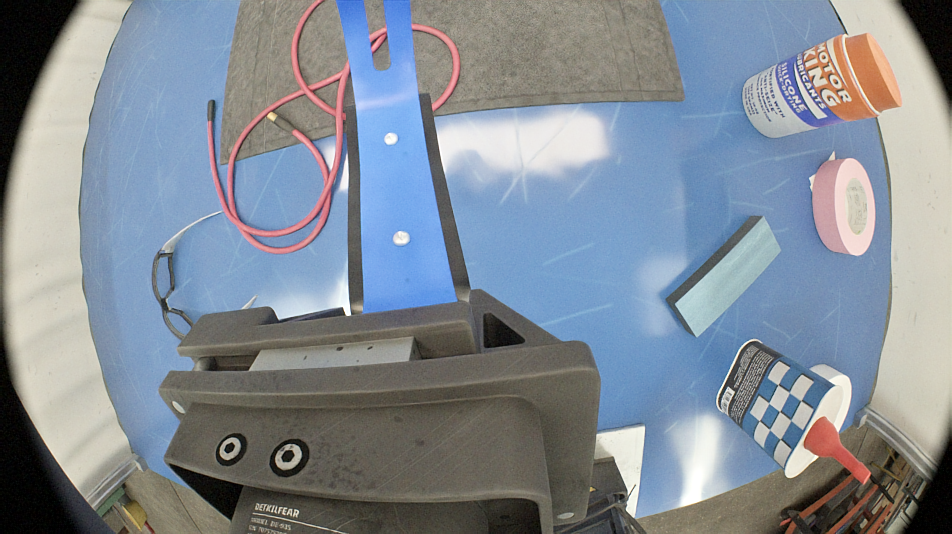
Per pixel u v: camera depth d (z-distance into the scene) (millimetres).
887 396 335
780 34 323
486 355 63
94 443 329
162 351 419
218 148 374
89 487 205
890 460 1224
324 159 373
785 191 357
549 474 75
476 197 374
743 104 344
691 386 394
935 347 168
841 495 995
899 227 321
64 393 260
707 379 393
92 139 374
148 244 396
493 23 343
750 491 1197
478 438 53
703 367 391
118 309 416
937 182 145
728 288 351
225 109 363
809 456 233
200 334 82
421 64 352
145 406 441
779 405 282
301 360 72
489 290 386
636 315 385
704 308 355
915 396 214
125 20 328
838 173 301
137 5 323
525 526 89
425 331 74
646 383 395
